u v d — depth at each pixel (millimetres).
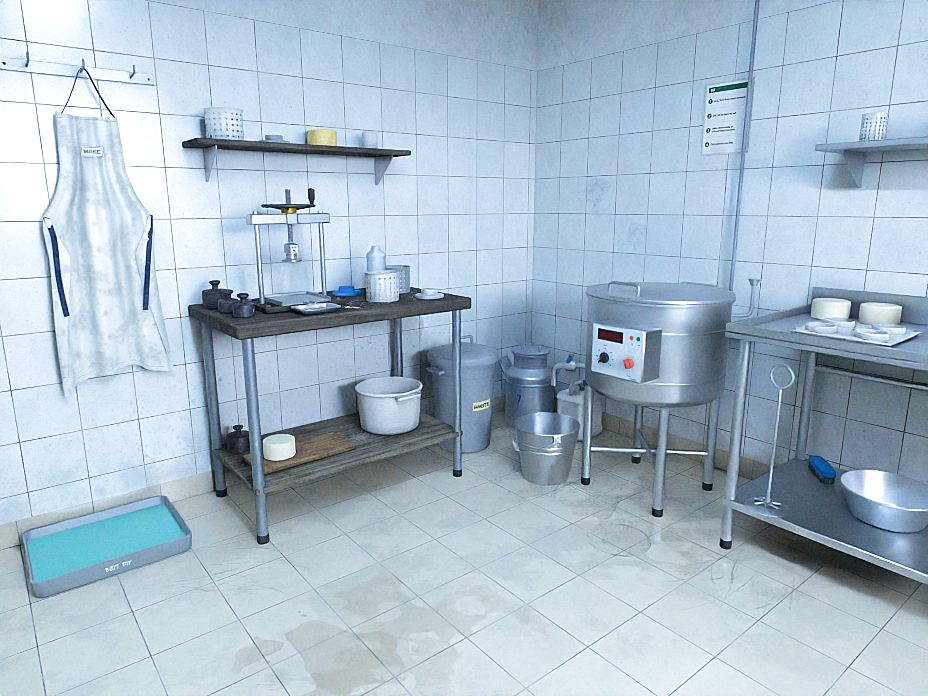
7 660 1733
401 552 2264
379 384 3017
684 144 2880
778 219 2593
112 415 2448
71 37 2164
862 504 2033
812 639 1804
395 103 2998
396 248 3140
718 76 2710
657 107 2963
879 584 2063
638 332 2245
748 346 2109
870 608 1941
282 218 2404
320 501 2656
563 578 2103
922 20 2126
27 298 2211
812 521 2078
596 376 2570
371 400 2760
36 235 2196
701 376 2397
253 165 2627
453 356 2770
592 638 1811
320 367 2984
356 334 3078
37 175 2169
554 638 1812
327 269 2921
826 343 1874
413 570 2152
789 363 2638
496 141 3429
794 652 1752
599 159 3271
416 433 2823
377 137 2829
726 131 2708
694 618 1897
